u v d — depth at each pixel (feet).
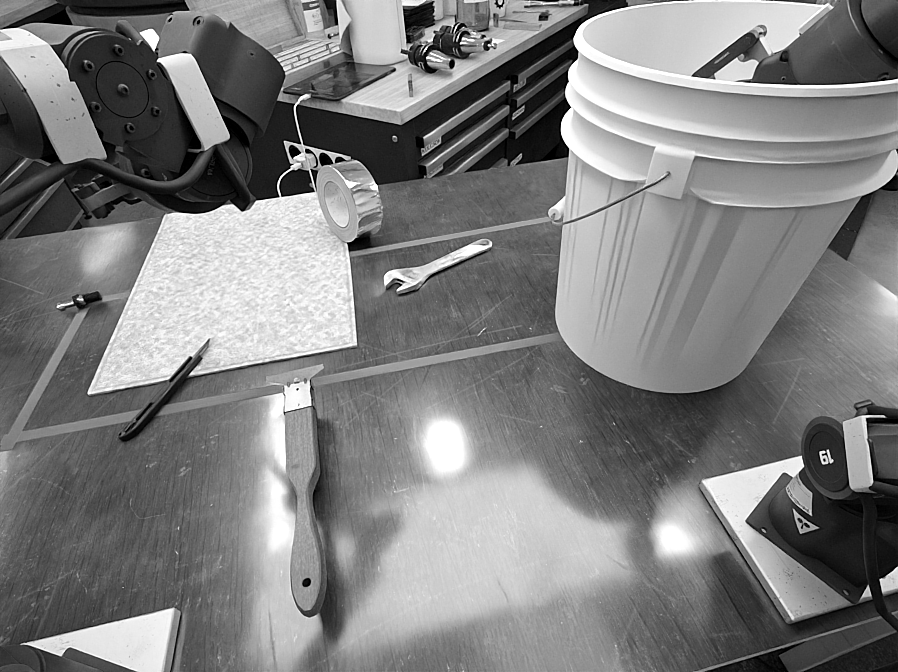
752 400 1.846
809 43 1.157
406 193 3.187
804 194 1.235
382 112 3.345
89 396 2.025
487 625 1.338
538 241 2.702
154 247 2.829
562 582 1.409
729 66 1.824
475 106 4.146
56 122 0.736
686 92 1.148
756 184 1.223
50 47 0.721
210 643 1.339
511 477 1.661
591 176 1.520
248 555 1.511
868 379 1.891
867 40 1.062
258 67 1.028
